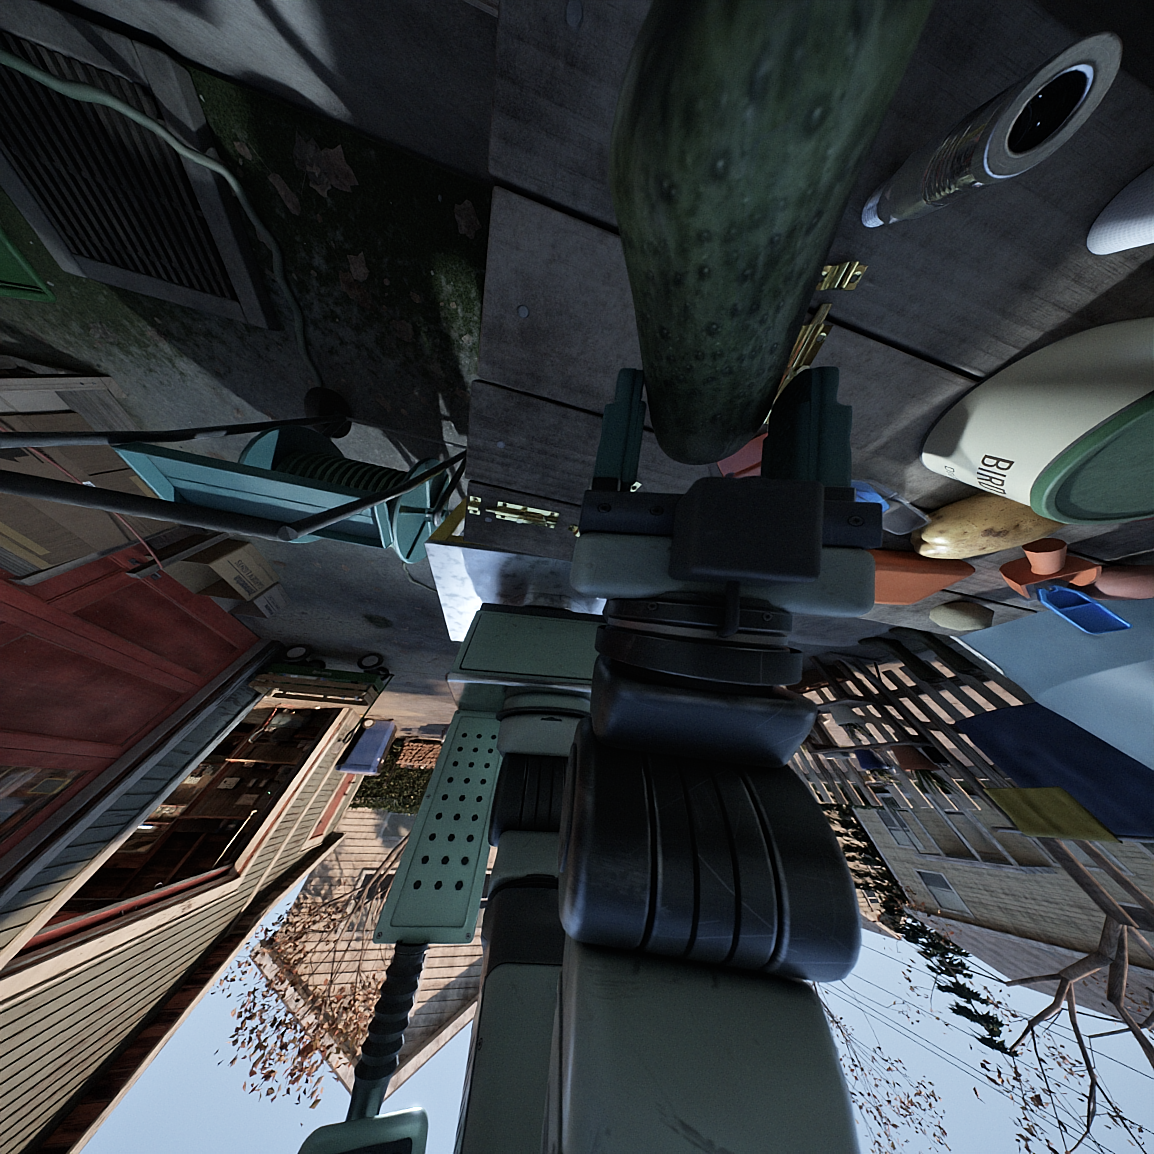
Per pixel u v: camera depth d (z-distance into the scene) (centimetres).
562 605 54.8
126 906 208.9
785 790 8.5
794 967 6.8
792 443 11.5
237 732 595.8
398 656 268.2
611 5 12.6
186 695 198.1
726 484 7.4
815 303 19.8
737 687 8.3
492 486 32.9
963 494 31.1
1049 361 19.9
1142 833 124.3
